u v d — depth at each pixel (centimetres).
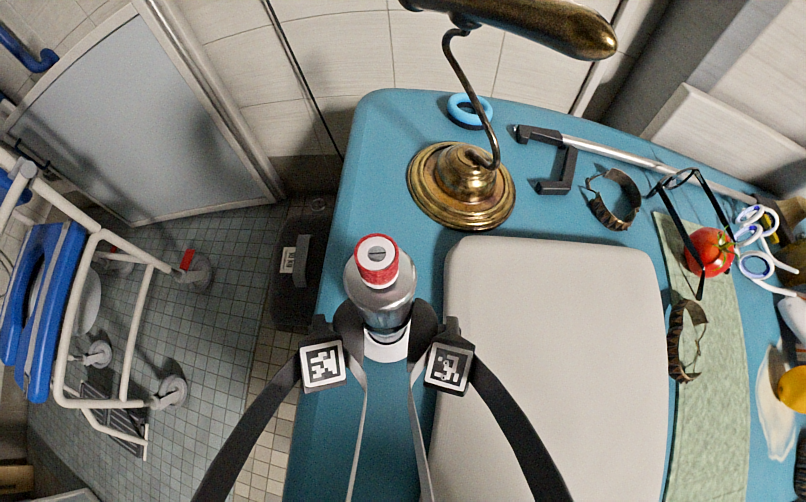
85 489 66.8
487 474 14.8
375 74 46.8
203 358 82.3
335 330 13.9
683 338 14.1
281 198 95.3
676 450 10.6
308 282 73.8
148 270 63.8
